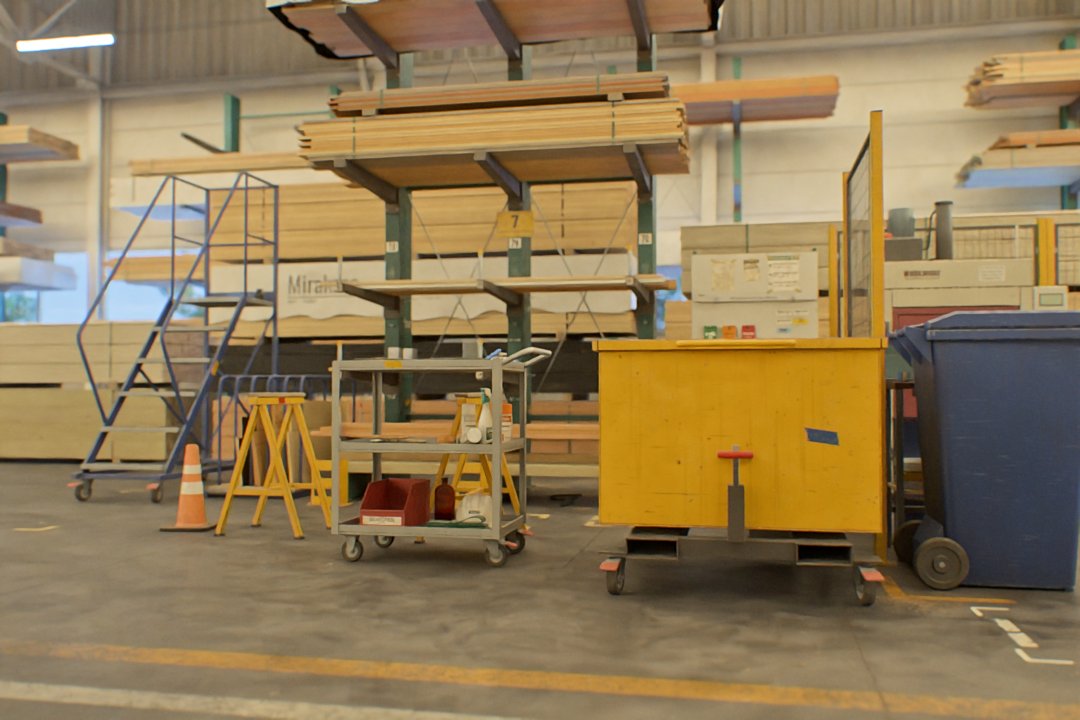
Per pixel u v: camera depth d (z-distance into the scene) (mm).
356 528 4163
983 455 3619
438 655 2727
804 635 2951
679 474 3461
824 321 8303
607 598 3474
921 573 3621
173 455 6515
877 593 3561
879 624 3090
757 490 3403
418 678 2509
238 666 2617
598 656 2717
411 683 2467
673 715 2225
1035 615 3214
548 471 6201
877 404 3329
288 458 6720
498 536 4030
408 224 7682
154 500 6357
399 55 7505
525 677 2518
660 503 3472
